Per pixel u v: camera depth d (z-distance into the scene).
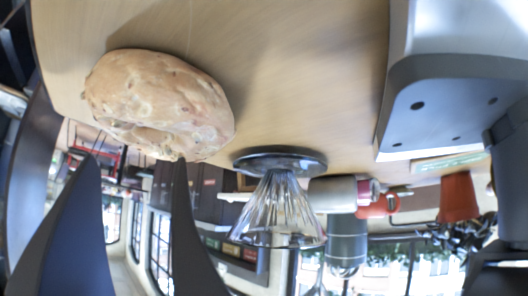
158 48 0.063
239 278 1.439
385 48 0.054
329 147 0.165
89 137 2.265
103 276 0.051
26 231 0.239
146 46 0.061
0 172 0.246
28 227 0.259
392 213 0.320
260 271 1.188
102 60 0.050
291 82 0.085
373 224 0.907
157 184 1.886
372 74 0.070
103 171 4.760
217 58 0.071
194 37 0.060
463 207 0.206
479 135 0.051
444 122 0.050
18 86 0.301
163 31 0.055
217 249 1.679
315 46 0.062
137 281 3.373
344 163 0.214
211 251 1.684
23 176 0.241
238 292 1.374
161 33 0.056
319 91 0.089
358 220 0.434
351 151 0.171
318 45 0.061
